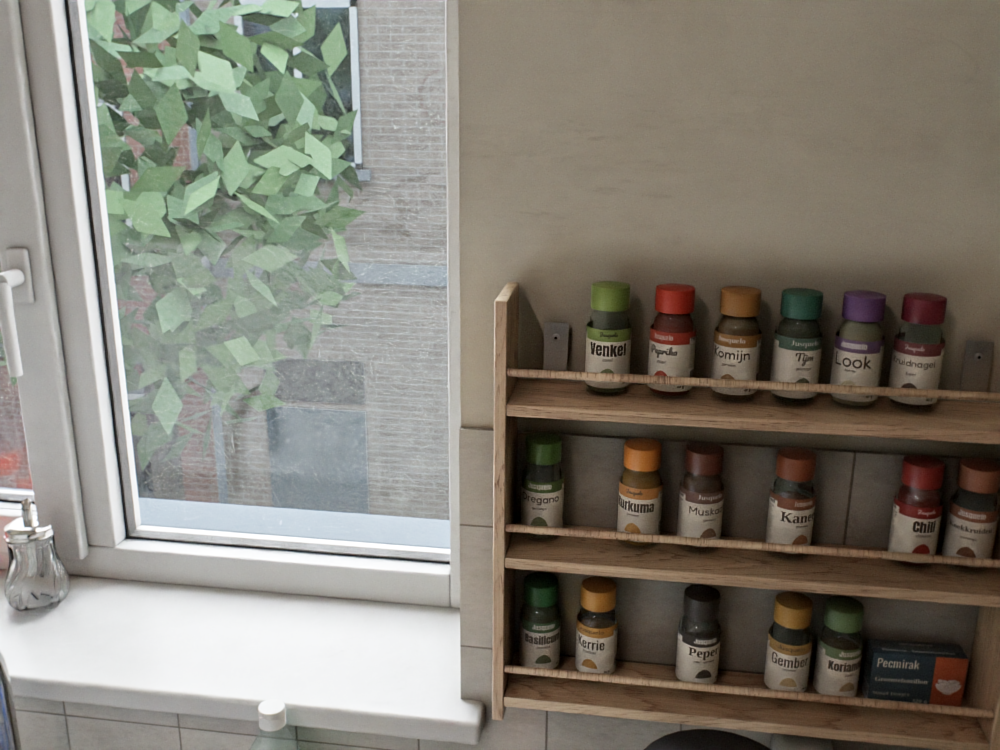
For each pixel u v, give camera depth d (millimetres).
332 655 1215
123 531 1394
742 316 912
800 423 891
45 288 1251
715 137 920
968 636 1017
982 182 897
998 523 963
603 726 1114
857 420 892
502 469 948
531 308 994
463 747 1151
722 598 1047
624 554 983
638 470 971
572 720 1118
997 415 908
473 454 1042
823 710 1004
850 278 939
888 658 995
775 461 994
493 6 916
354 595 1339
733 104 909
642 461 968
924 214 912
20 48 1174
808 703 1015
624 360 945
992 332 934
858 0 869
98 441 1329
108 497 1353
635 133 930
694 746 847
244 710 1131
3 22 1158
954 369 949
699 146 925
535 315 996
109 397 1339
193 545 1384
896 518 956
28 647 1227
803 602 1001
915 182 905
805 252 938
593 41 912
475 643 1108
